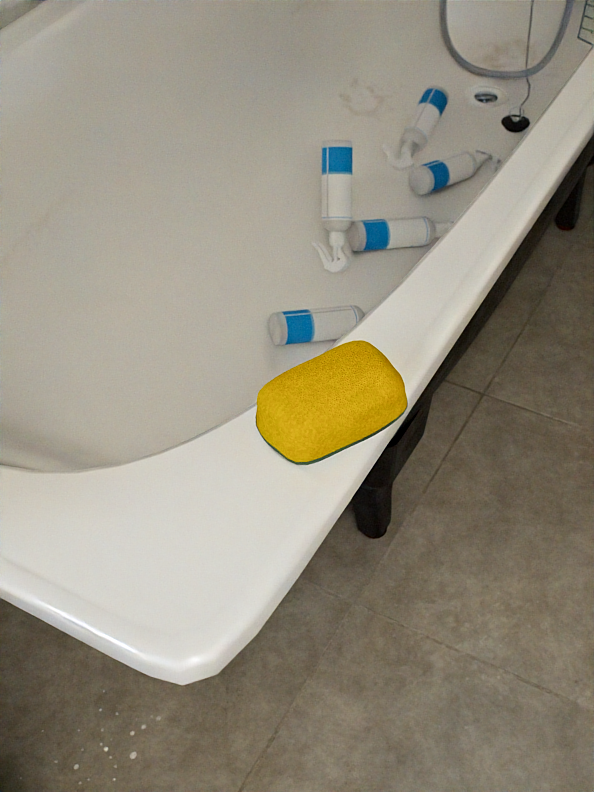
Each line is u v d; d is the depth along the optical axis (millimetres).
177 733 1207
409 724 1203
